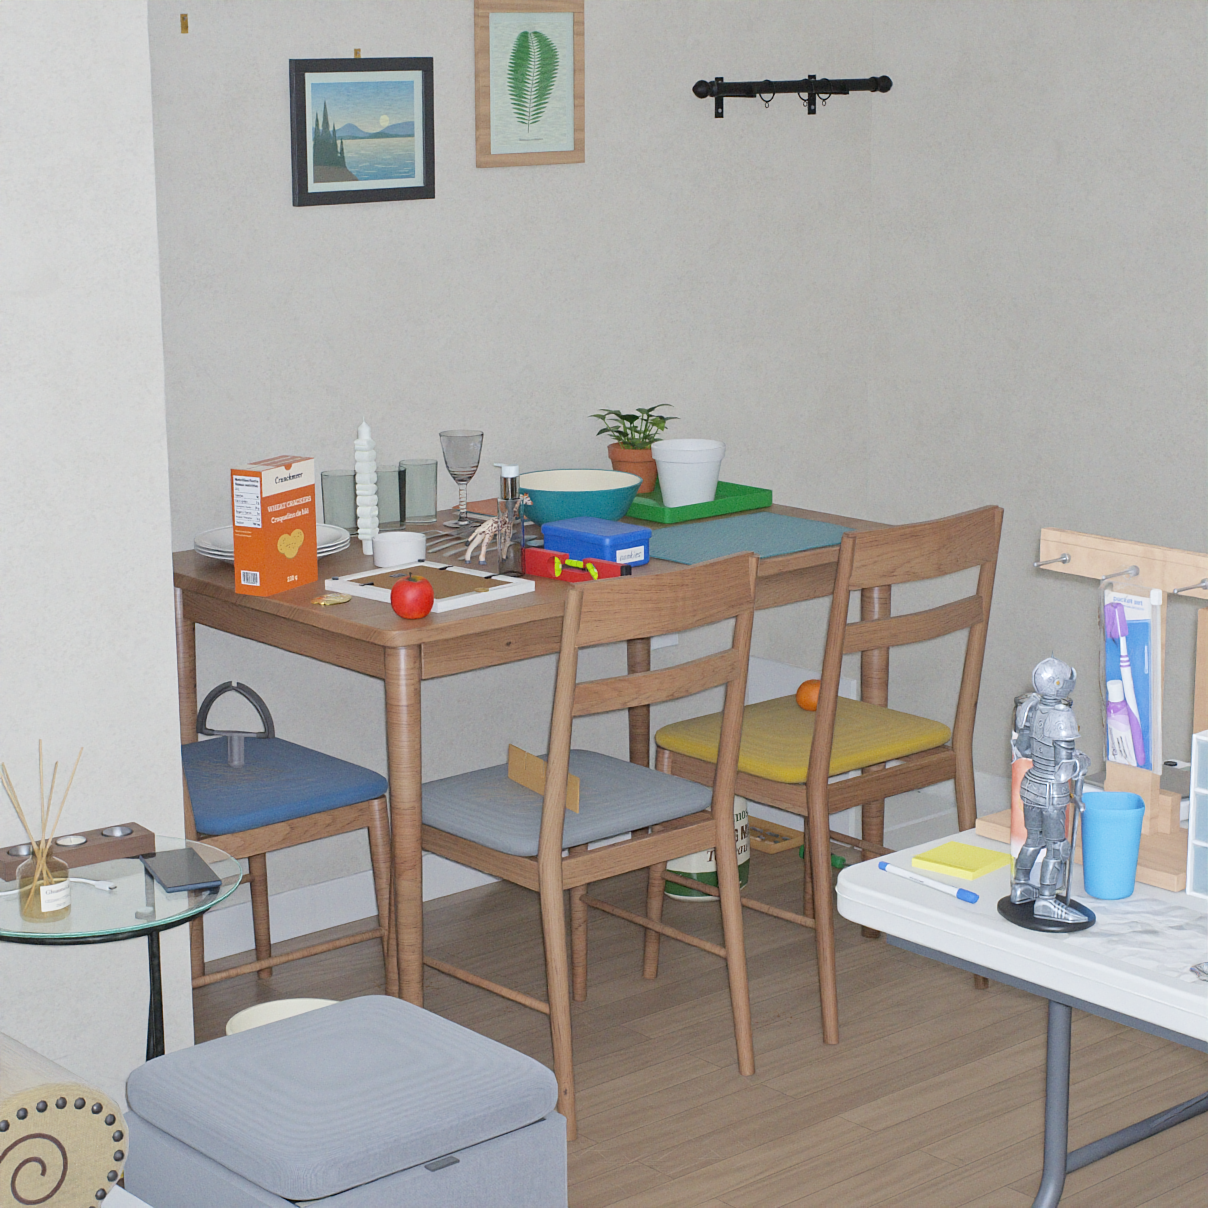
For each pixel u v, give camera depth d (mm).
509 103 4755
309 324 4558
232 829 3956
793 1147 3830
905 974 4526
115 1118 2536
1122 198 4952
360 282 4616
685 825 3997
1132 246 4951
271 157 4452
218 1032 4290
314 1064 3070
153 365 3566
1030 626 5284
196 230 4377
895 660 5585
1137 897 2653
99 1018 3676
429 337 4736
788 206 5286
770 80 5067
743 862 4938
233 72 4376
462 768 4950
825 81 5167
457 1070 3059
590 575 4139
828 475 5488
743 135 5172
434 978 4527
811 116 5288
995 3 5113
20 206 3396
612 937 4723
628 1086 4056
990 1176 3727
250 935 4668
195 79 4330
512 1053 3126
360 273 4613
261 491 4029
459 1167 2984
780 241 5286
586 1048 4209
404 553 4258
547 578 4182
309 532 4149
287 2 4424
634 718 5106
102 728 3604
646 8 4953
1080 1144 3831
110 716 3610
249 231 4447
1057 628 5231
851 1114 3944
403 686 3890
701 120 5092
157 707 3658
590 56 4881
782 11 5189
